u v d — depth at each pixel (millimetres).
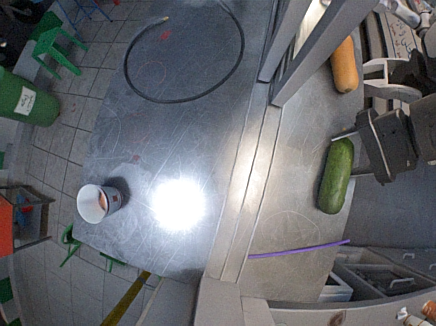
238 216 282
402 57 839
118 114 296
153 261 276
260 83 300
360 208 1236
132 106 297
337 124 295
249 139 292
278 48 203
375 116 203
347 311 330
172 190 286
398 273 688
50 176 1249
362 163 1266
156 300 212
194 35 309
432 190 1244
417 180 1253
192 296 246
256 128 294
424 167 1264
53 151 1268
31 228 1060
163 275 274
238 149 287
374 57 1177
